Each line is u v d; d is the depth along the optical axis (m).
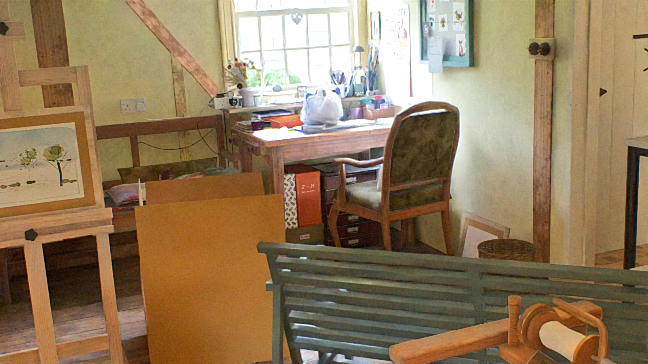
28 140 2.650
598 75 3.248
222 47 4.626
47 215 2.705
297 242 4.416
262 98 4.799
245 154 4.729
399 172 3.832
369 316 2.083
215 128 4.688
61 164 2.702
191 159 4.699
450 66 4.091
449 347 1.177
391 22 4.650
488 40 3.732
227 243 2.975
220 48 4.654
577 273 1.765
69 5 4.273
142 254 2.918
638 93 4.138
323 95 4.399
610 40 3.995
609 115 4.087
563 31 3.216
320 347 2.220
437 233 4.465
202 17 4.576
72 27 4.300
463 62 3.924
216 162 4.688
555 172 3.387
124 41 4.425
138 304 3.851
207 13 4.583
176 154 4.668
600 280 1.752
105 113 4.458
